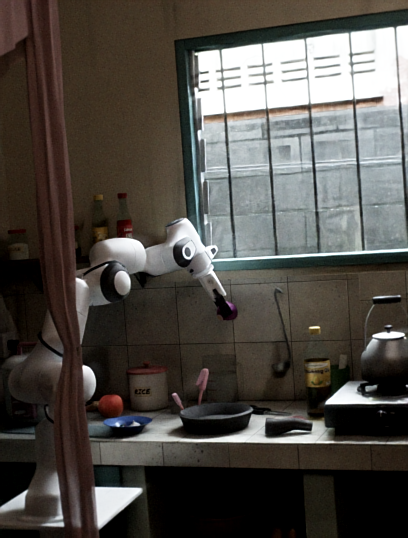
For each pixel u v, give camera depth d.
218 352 3.279
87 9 3.343
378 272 3.071
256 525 3.098
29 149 3.466
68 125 3.405
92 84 3.360
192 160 3.264
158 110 3.285
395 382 2.688
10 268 3.514
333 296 3.127
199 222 3.296
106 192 3.377
